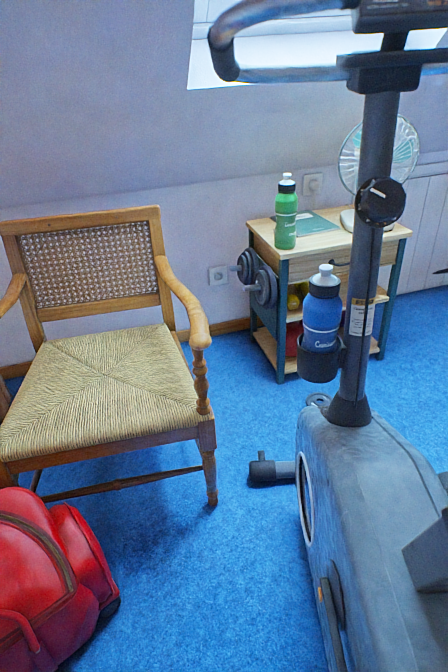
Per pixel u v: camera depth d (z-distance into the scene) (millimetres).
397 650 530
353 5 444
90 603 943
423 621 555
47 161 1329
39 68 1026
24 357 1812
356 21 556
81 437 1031
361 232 739
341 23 1313
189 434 1101
